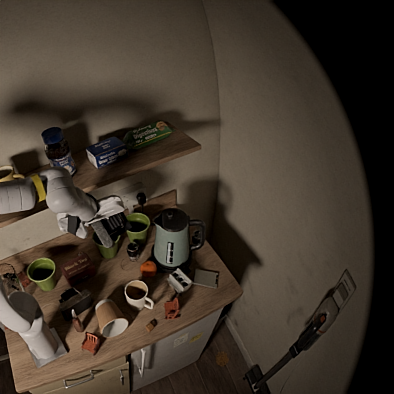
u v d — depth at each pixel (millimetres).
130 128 973
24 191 603
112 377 1174
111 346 971
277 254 878
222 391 1292
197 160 1106
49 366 1012
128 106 909
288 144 594
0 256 1316
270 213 859
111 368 1085
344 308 424
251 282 1158
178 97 889
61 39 725
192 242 1062
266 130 689
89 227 1268
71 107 895
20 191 604
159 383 1525
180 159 1094
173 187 1197
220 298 892
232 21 507
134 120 951
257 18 372
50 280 1168
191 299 947
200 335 1152
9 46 727
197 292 952
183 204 1280
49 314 1157
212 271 973
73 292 1107
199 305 918
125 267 1158
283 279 862
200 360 1490
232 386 1275
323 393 494
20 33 701
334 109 264
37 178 613
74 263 1195
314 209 560
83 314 1098
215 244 1465
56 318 1133
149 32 706
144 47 749
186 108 924
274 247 890
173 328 912
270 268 956
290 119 523
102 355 962
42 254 1334
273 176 759
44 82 824
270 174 774
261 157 792
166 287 1024
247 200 1007
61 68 795
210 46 720
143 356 1012
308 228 622
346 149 282
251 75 609
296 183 628
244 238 1131
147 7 634
